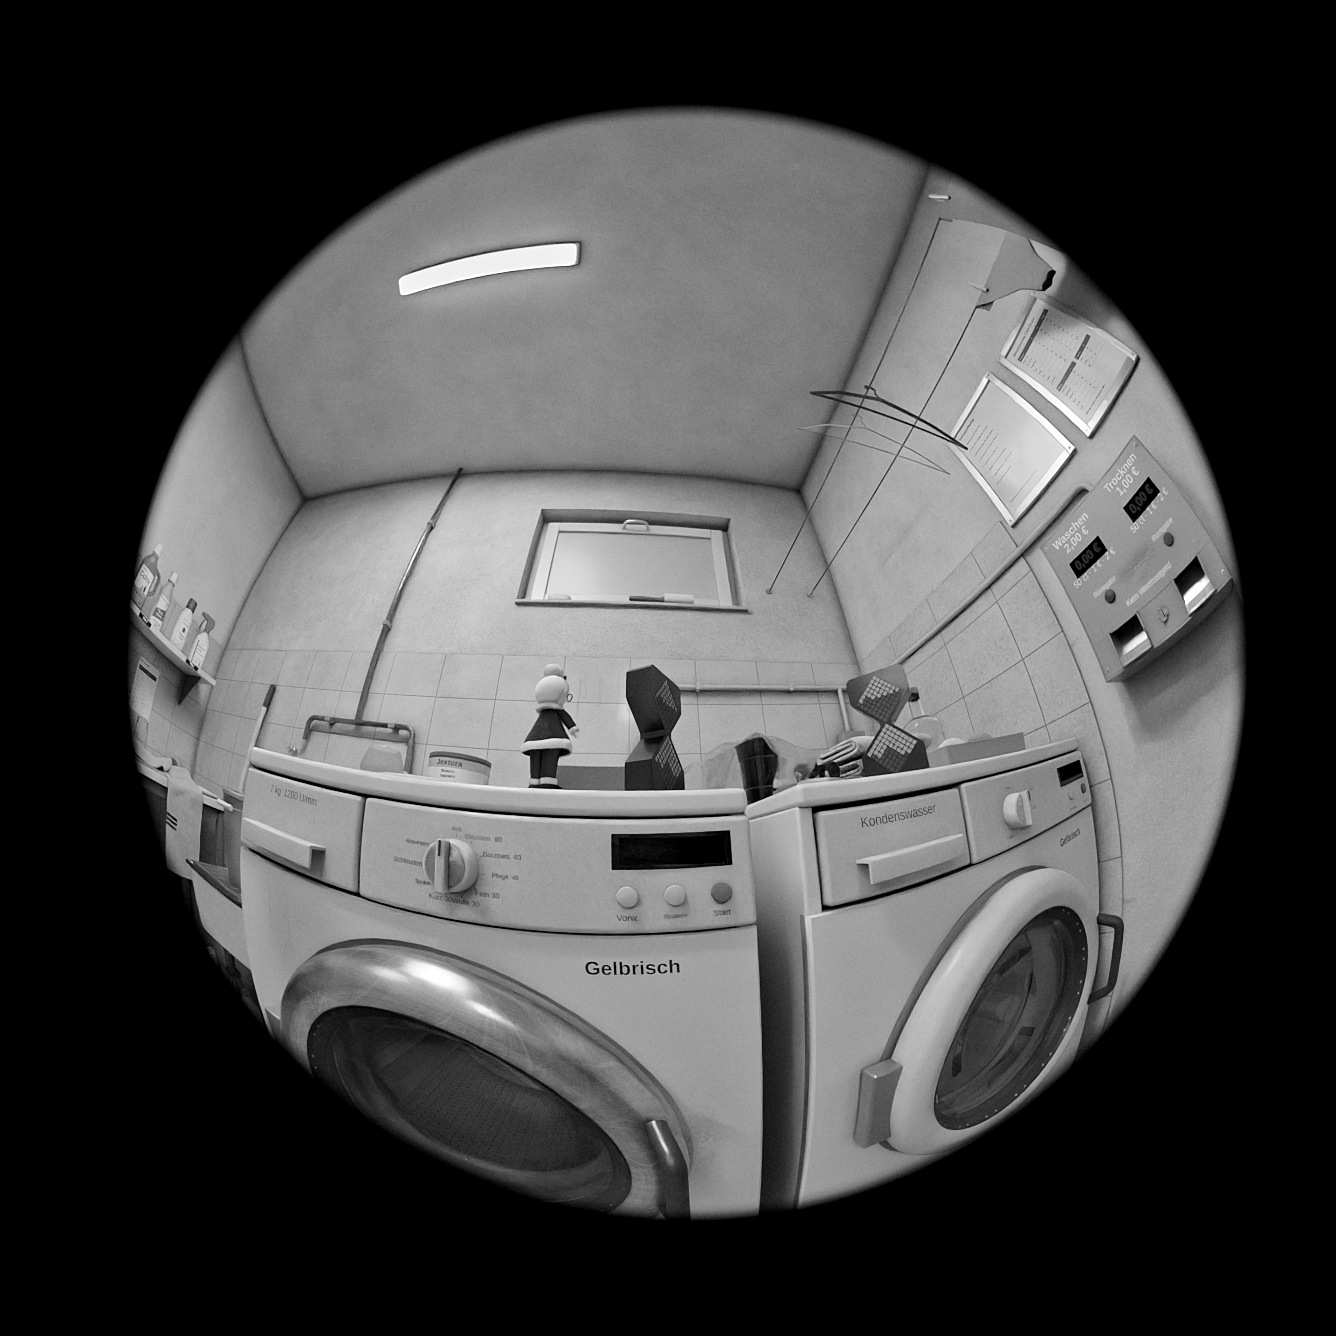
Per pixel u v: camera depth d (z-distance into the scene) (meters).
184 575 0.532
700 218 0.636
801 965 0.281
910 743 0.422
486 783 0.677
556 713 0.401
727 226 0.663
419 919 0.232
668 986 0.245
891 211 0.489
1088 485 0.380
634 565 1.407
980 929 0.257
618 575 1.373
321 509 1.289
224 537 0.758
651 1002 0.236
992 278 0.317
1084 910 0.246
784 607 1.338
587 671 1.102
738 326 1.020
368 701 0.933
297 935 0.175
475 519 1.346
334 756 0.829
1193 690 0.201
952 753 0.492
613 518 1.502
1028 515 0.558
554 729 0.379
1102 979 0.199
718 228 0.672
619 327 1.006
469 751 0.932
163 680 0.433
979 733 0.531
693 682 1.136
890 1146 0.127
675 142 0.336
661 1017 0.229
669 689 0.464
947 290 0.550
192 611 0.567
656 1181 0.096
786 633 1.283
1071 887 0.263
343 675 0.951
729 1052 0.216
